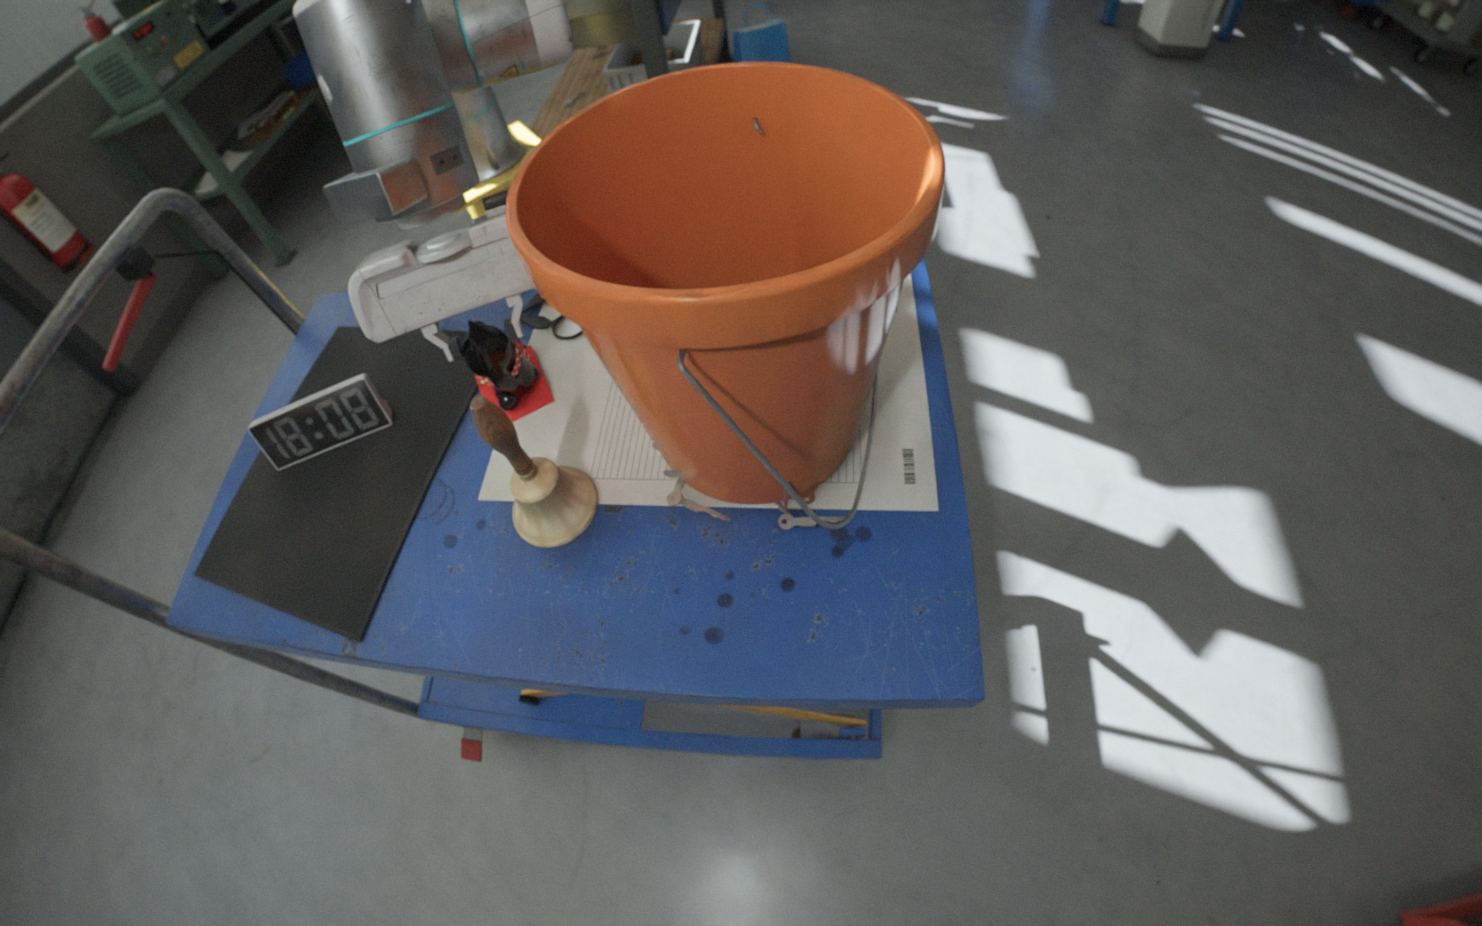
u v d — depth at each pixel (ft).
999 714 3.567
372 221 7.452
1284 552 3.744
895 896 3.113
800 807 3.455
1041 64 7.701
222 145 7.130
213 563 1.855
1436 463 3.834
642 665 1.537
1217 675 3.423
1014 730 3.502
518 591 1.682
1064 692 3.566
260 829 3.618
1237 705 3.297
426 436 2.004
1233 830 2.919
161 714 4.154
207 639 2.080
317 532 1.861
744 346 1.030
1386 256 5.136
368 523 1.852
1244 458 4.179
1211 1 6.829
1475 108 6.906
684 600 1.614
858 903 3.122
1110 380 4.714
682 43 6.805
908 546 1.612
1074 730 3.435
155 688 4.287
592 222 1.422
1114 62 7.685
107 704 4.243
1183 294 5.115
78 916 3.241
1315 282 5.033
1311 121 6.664
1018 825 3.209
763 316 0.923
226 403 6.028
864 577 1.585
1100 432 4.480
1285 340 4.705
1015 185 6.156
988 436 4.591
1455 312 4.617
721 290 0.891
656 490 1.792
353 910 3.306
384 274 1.575
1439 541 3.505
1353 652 3.276
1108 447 4.404
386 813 3.648
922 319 2.008
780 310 0.918
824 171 1.444
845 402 1.356
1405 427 4.059
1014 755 3.424
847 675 1.462
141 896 3.345
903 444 1.770
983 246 5.681
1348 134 6.467
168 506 5.363
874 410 1.549
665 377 1.155
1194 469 4.201
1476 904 1.946
